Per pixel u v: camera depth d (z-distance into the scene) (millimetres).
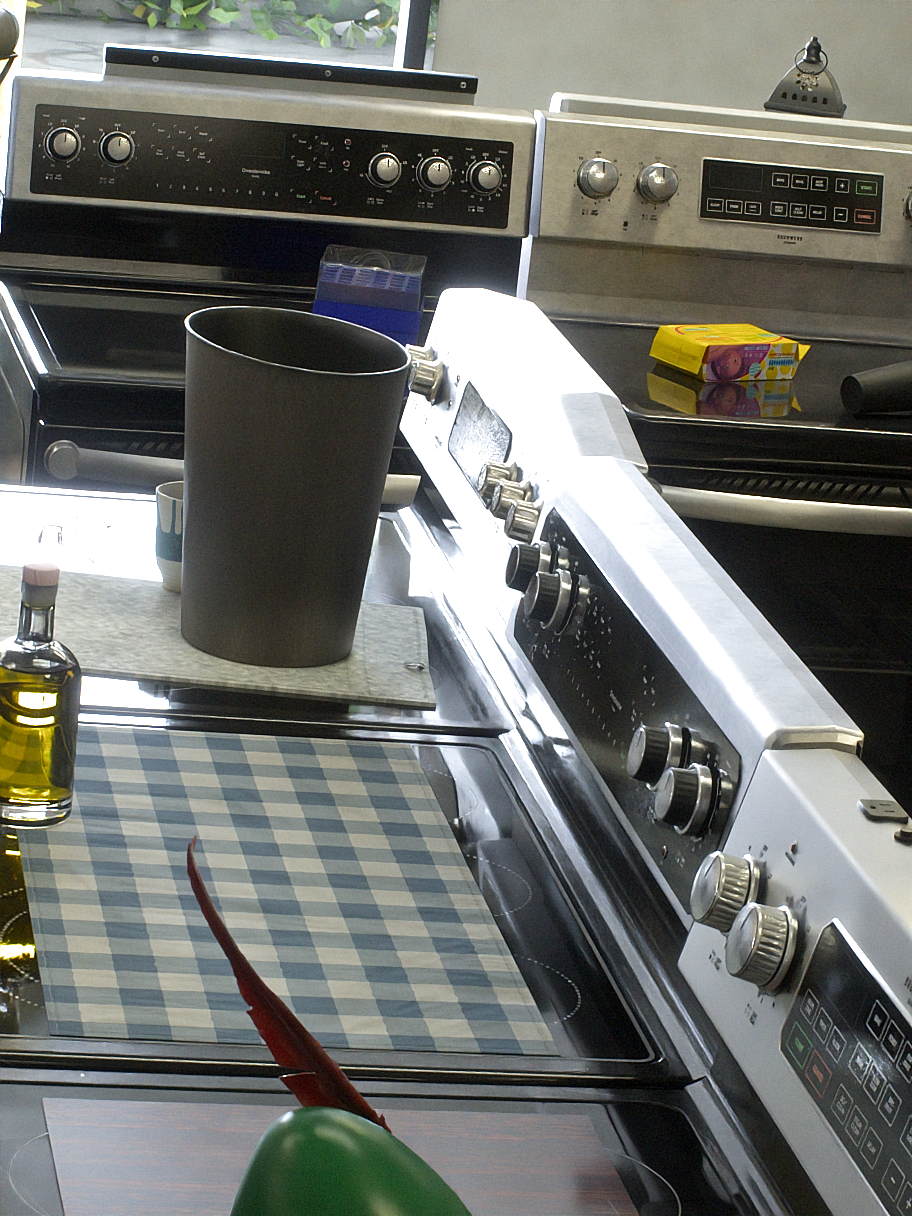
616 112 5278
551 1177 2379
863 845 2315
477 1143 2417
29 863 2822
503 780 3161
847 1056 2202
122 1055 2488
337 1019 2598
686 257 5188
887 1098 2130
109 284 4998
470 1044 2584
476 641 3549
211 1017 2573
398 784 3114
